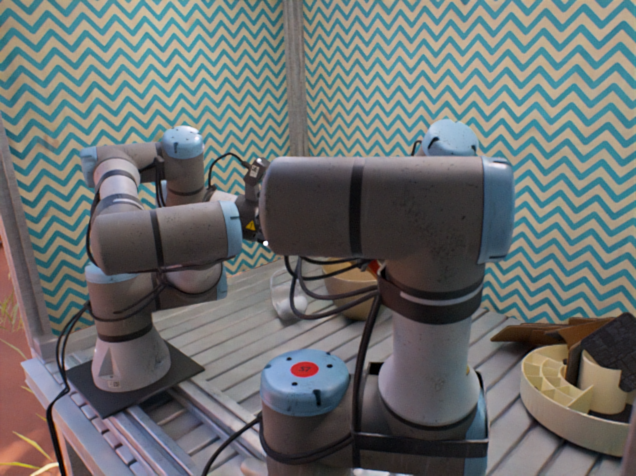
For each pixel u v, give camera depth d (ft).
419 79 3.684
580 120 2.968
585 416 2.268
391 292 1.230
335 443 1.481
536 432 2.478
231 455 2.410
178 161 2.529
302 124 4.641
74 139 3.374
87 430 2.618
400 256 1.137
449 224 1.050
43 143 3.246
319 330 3.537
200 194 2.728
